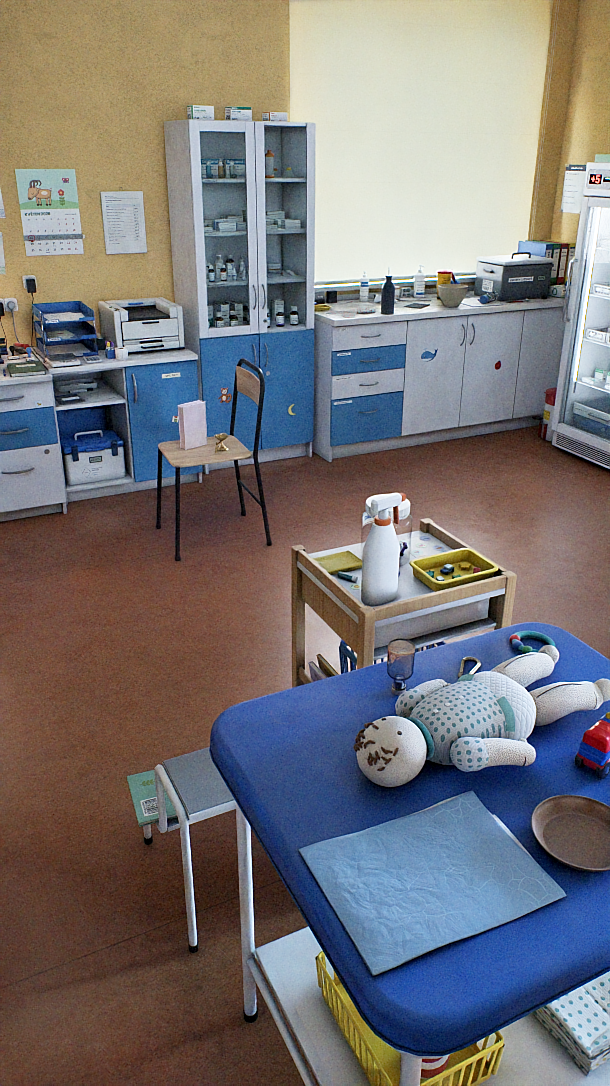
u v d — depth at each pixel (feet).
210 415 15.442
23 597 11.483
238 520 13.937
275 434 16.218
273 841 4.031
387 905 3.623
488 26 16.468
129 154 14.448
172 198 14.708
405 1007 3.217
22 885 6.989
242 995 6.094
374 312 15.988
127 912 6.750
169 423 14.697
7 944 6.469
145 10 13.715
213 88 14.651
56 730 8.858
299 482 15.562
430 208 17.420
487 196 17.926
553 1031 5.104
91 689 9.536
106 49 13.678
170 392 14.484
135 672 9.854
